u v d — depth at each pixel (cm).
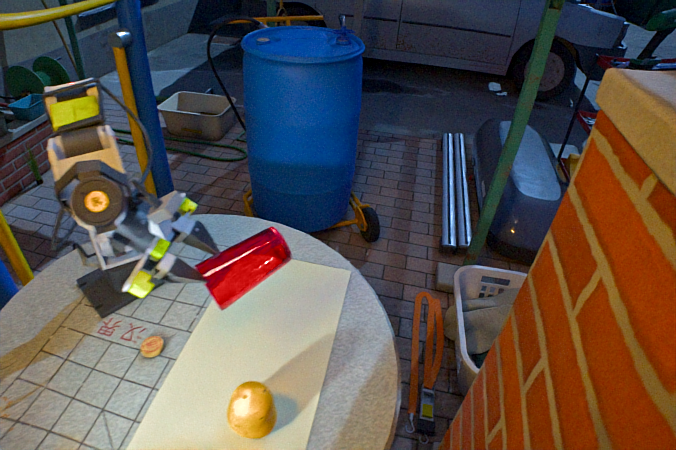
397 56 390.4
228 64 423.4
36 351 69.6
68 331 73.6
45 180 242.5
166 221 54.7
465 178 245.0
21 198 227.2
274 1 230.1
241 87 372.8
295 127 161.4
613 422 26.1
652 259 25.2
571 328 35.2
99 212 45.8
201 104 307.8
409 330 166.8
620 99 31.5
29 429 58.9
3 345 70.0
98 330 74.3
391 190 248.4
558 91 371.1
